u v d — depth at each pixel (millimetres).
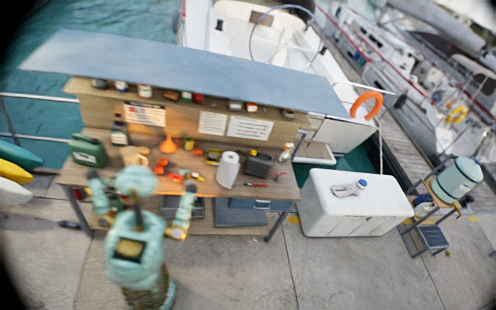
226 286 2168
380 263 2788
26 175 1830
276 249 2563
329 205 2377
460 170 2529
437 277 2852
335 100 1679
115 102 1758
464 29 5861
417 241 3191
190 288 2069
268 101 1417
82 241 2049
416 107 5607
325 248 2735
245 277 2273
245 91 1422
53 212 2128
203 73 1432
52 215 2106
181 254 2252
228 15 5524
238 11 5490
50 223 2051
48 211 2116
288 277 2386
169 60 1432
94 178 1136
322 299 2317
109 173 1659
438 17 6558
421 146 5592
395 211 2586
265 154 1887
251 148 2255
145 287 1135
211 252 2348
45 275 1753
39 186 2245
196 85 1323
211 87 1350
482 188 4774
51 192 2250
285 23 5852
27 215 2016
